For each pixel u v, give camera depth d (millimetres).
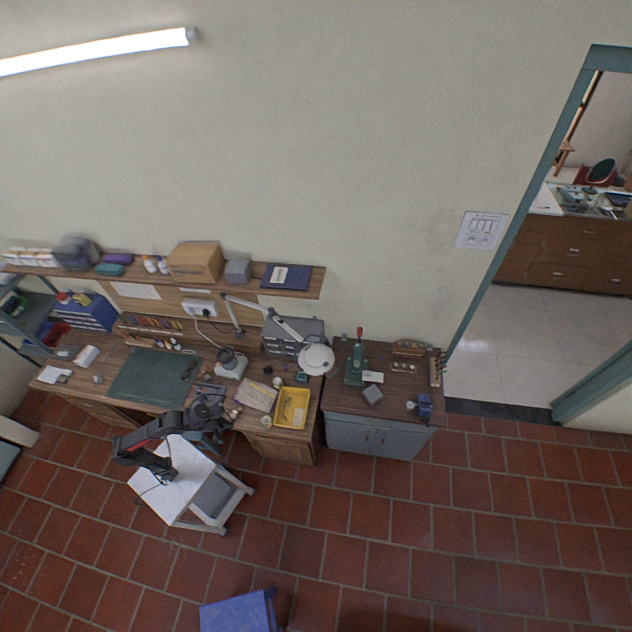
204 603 1675
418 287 1344
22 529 1930
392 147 904
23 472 2176
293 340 1659
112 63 827
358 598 1659
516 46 655
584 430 2141
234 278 1287
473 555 1745
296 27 708
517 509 1874
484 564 1711
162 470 1248
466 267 1208
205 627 1287
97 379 1725
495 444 2136
